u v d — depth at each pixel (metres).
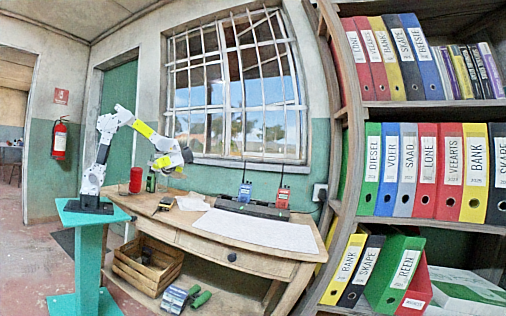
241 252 0.409
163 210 0.676
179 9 1.203
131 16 1.598
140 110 1.447
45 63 1.832
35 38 1.726
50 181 1.890
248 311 0.440
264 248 0.335
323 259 0.181
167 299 0.591
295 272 0.249
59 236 1.559
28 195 1.706
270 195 0.672
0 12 1.392
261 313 0.390
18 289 0.756
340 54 0.270
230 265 0.423
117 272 0.878
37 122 1.796
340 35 0.243
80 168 2.092
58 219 1.922
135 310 0.732
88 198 0.667
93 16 1.642
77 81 2.124
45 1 1.374
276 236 0.368
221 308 0.525
